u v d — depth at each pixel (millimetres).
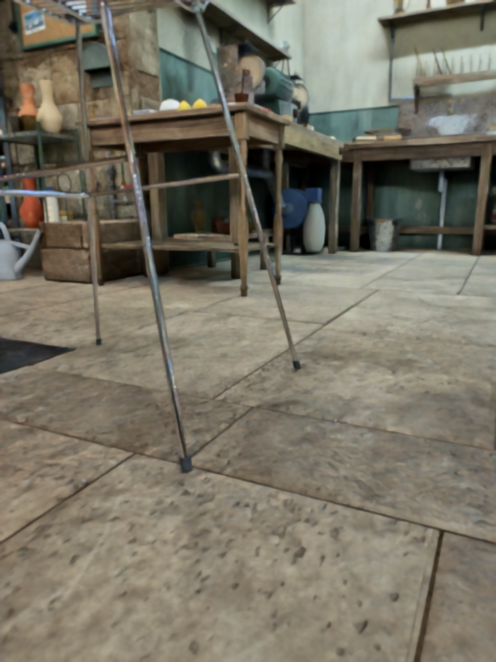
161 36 2751
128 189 1139
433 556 528
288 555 526
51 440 794
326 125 4621
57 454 748
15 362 1217
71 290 2295
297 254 4036
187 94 3022
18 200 3120
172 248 2197
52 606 460
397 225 4183
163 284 2462
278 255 2354
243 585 484
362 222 4674
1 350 1323
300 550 534
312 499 628
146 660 404
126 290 2284
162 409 915
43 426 852
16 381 1071
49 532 567
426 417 872
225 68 2846
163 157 2881
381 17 4046
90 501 626
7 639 425
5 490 652
